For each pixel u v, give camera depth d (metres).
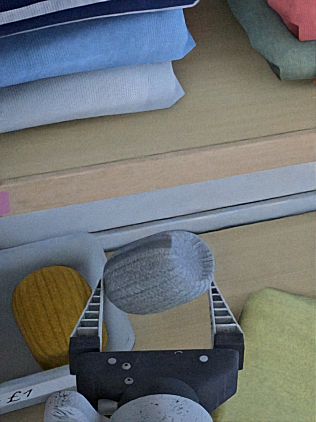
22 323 0.850
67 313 0.845
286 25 0.509
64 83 0.470
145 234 0.980
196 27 0.548
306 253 1.004
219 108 0.511
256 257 0.991
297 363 0.900
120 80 0.476
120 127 0.492
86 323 0.769
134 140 0.488
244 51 0.542
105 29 0.455
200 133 0.498
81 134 0.485
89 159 0.476
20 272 0.898
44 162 0.471
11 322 0.898
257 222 1.032
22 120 0.463
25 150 0.473
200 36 0.544
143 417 0.657
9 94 0.468
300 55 0.512
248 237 1.005
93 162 0.475
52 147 0.477
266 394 0.880
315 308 0.933
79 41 0.451
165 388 0.692
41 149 0.475
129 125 0.494
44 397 0.844
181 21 0.470
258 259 0.990
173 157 0.484
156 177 0.490
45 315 0.843
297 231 1.020
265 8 0.523
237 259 0.986
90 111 0.478
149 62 0.473
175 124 0.499
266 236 1.010
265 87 0.527
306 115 0.518
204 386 0.716
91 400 0.722
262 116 0.513
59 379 0.827
